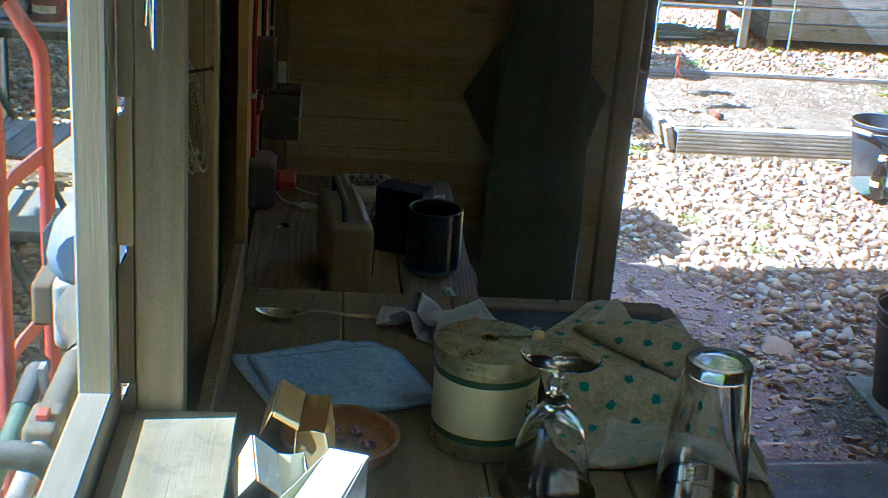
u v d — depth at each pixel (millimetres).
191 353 1416
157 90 1010
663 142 5710
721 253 4500
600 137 2609
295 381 1409
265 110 2020
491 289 2509
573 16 2406
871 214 5027
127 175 1032
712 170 5469
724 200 5063
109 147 1005
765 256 4482
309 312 1578
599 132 2605
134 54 1000
